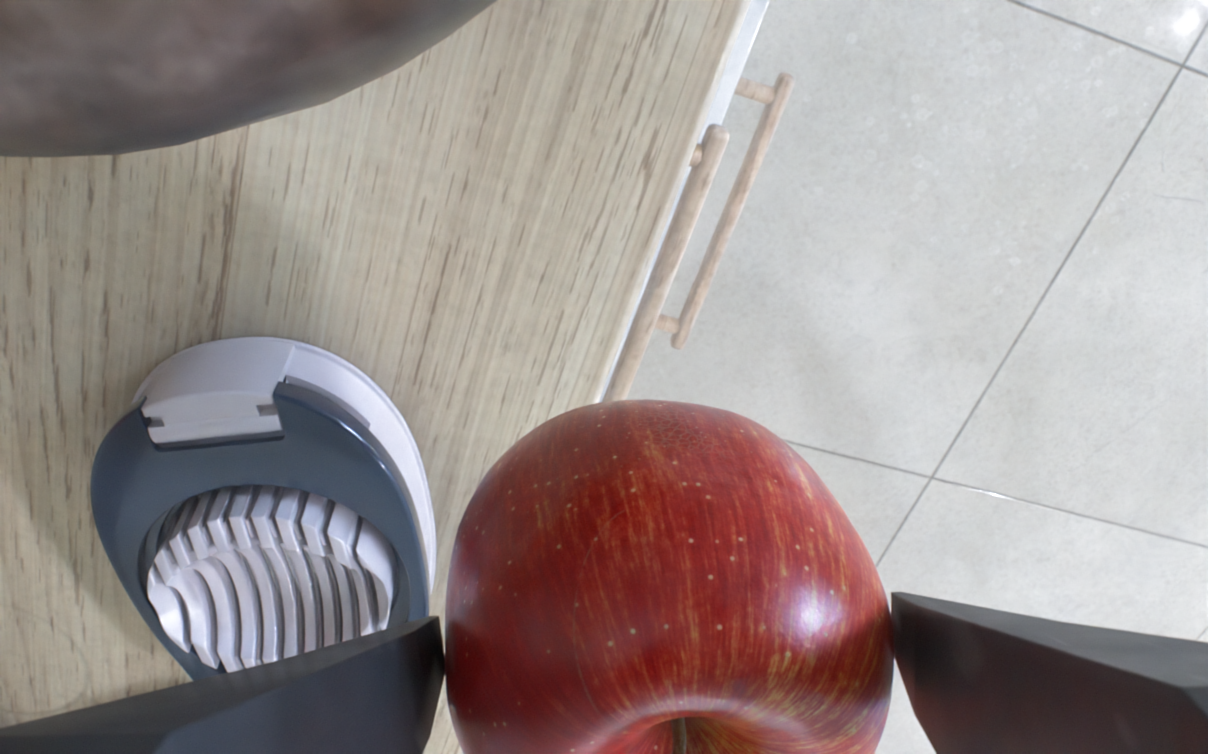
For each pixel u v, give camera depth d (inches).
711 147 13.33
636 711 5.19
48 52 4.07
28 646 12.69
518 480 6.24
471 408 10.84
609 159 9.34
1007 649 4.54
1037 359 50.22
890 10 40.67
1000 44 41.52
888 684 5.72
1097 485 54.88
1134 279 47.84
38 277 9.83
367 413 10.24
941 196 45.24
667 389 50.61
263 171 9.31
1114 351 50.08
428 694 6.05
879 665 5.57
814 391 50.92
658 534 5.35
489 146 9.24
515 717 5.35
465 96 8.98
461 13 4.74
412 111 9.04
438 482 11.38
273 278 9.92
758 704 5.20
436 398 10.75
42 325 10.13
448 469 11.28
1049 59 41.91
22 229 9.55
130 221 9.54
